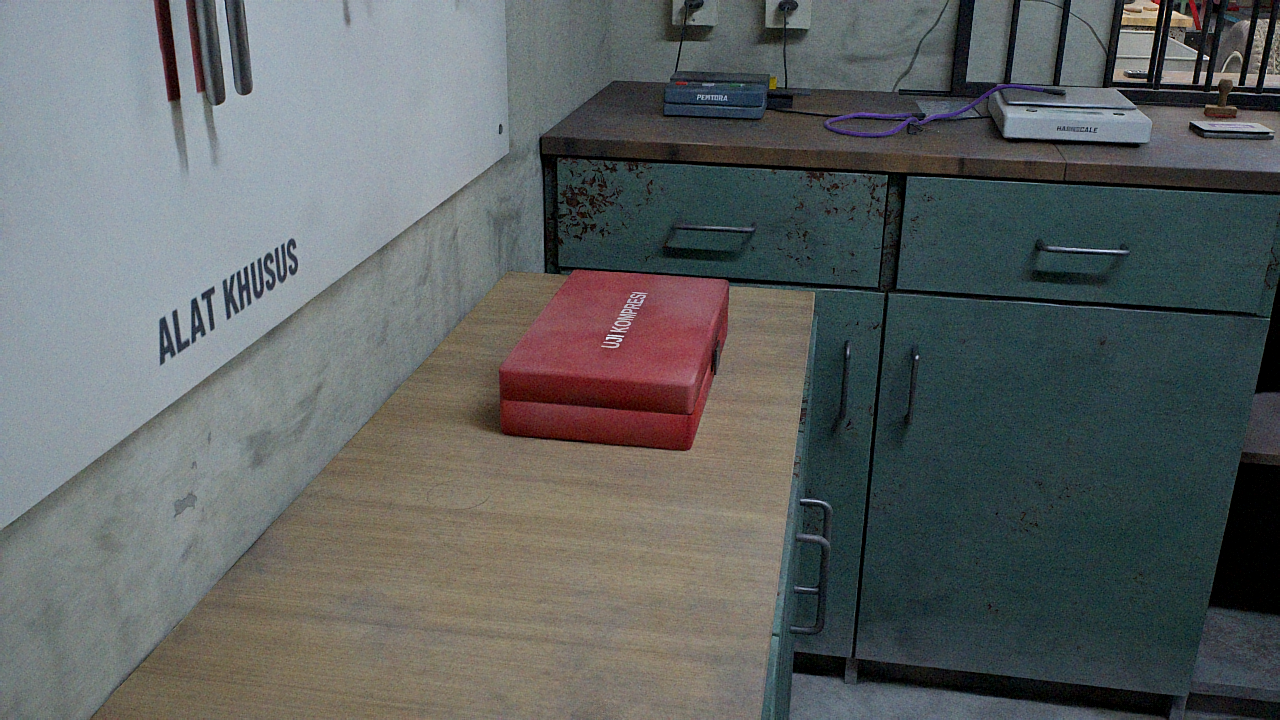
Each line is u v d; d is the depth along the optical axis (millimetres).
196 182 865
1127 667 2025
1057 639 2029
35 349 704
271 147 973
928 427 1932
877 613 2072
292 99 1004
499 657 875
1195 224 1746
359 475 1138
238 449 991
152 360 826
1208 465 1873
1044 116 1843
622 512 1079
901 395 1921
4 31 659
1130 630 1999
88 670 808
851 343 1904
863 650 2104
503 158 1689
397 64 1228
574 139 1861
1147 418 1863
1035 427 1900
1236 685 2033
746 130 1929
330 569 983
